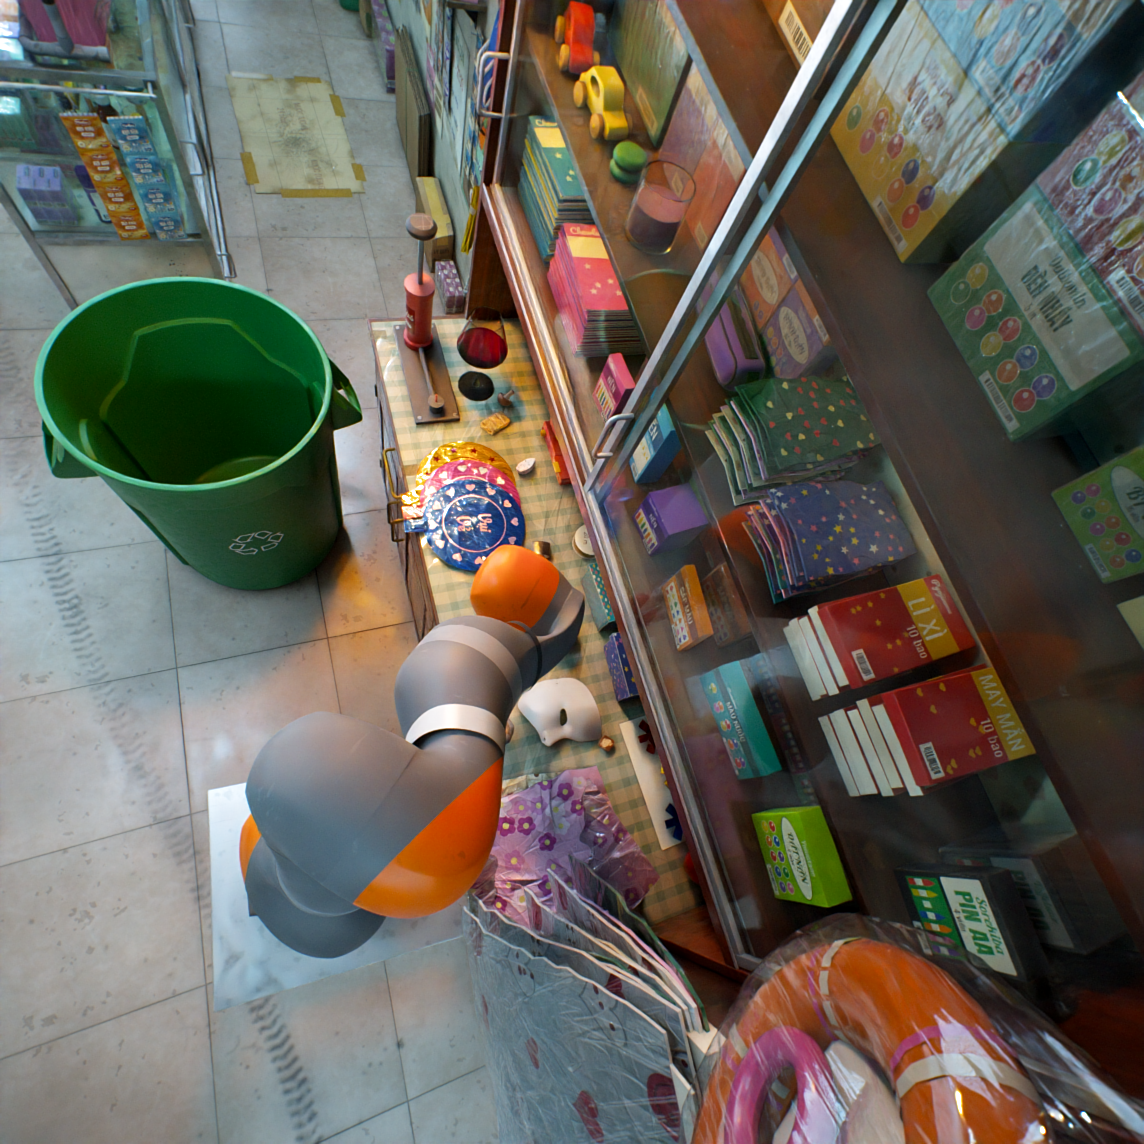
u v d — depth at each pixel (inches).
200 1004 66.17
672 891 50.01
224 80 114.39
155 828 70.71
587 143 39.02
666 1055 23.12
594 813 46.07
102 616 77.20
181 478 82.62
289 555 76.80
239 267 100.70
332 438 69.19
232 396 77.56
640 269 36.08
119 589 78.80
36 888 66.28
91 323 60.03
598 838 45.75
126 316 62.53
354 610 85.37
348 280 105.25
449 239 104.77
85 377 61.77
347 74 123.21
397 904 20.38
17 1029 62.09
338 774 20.16
